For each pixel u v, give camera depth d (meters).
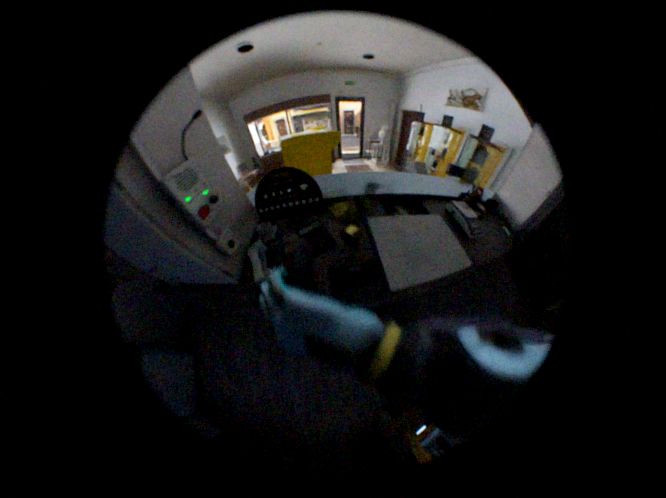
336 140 1.049
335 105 2.287
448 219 0.520
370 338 0.071
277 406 0.519
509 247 0.362
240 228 0.411
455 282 1.188
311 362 0.869
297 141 0.922
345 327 0.079
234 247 0.340
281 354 0.903
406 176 0.522
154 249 0.113
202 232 0.227
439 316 0.996
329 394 0.657
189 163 0.133
